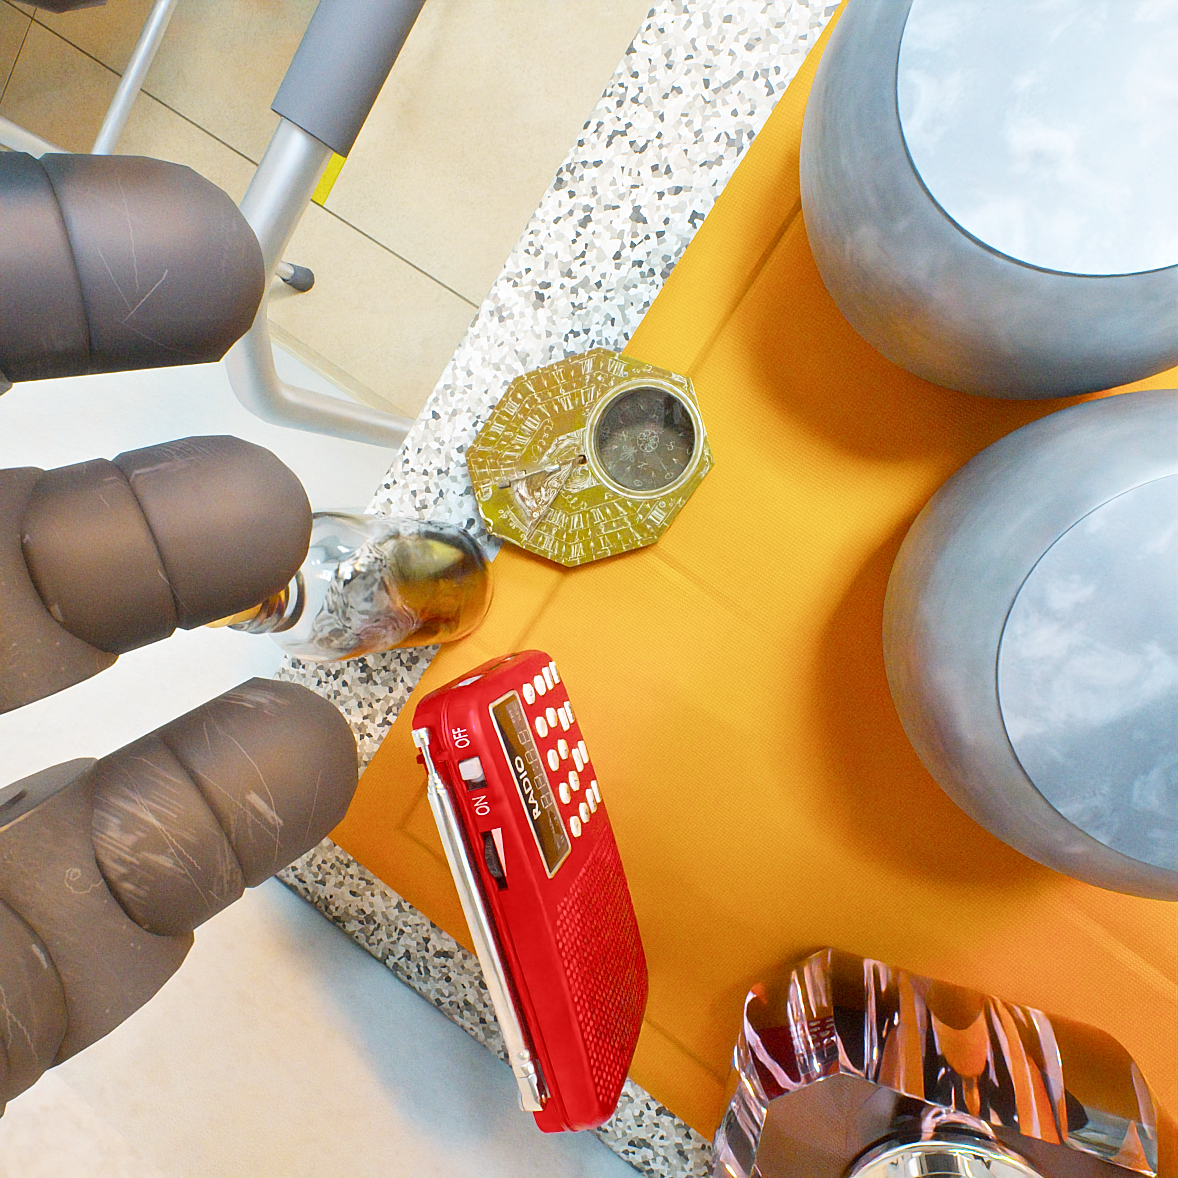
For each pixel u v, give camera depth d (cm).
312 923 29.9
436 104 117.5
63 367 7.0
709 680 25.0
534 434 24.6
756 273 23.4
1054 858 16.8
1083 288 14.8
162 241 6.9
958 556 16.7
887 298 17.1
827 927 24.9
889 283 16.8
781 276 23.2
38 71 134.5
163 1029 23.4
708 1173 27.2
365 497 78.6
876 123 15.5
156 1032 23.2
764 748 24.8
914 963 24.3
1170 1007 22.6
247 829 7.7
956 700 16.6
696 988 26.2
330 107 31.7
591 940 21.7
